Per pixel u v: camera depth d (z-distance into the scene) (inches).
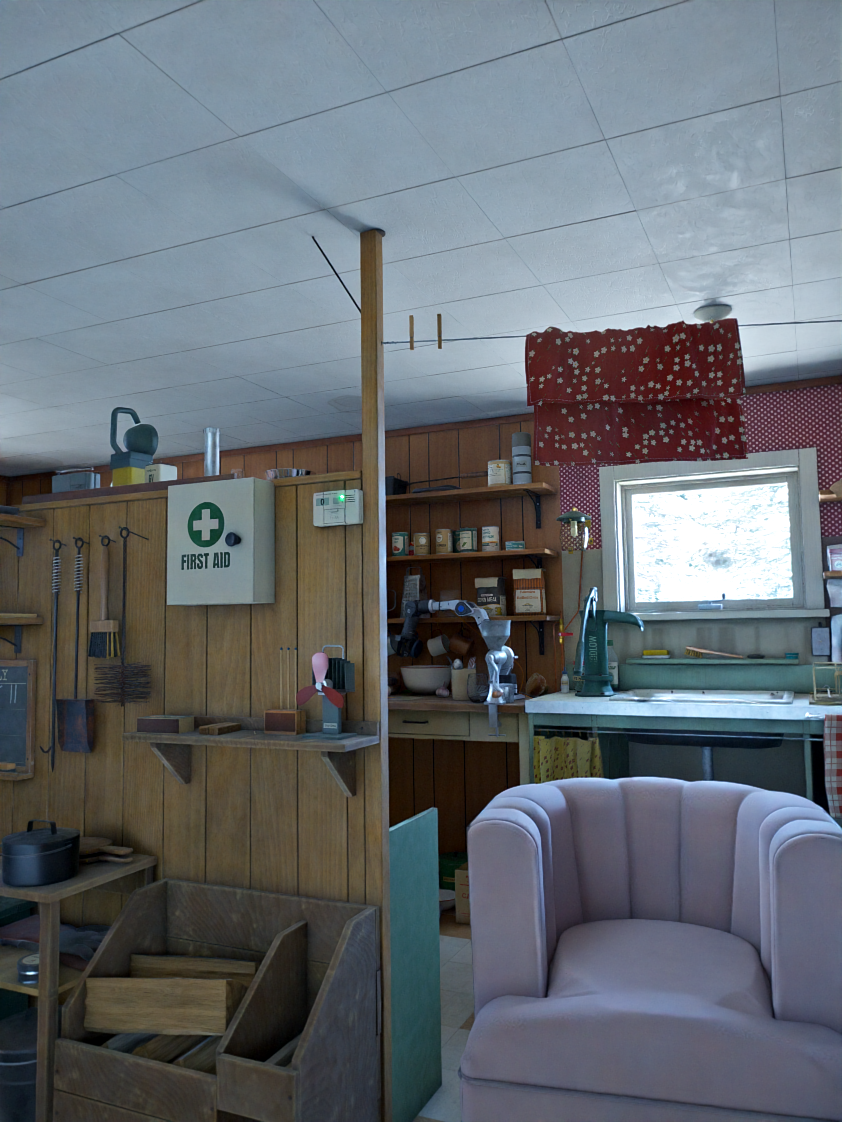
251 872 82.19
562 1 52.39
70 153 68.06
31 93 60.44
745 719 113.37
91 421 153.67
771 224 82.01
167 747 82.74
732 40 56.12
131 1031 72.36
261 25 54.04
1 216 78.10
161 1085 67.77
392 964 78.25
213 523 82.41
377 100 61.86
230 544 79.95
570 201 77.00
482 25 54.35
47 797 93.70
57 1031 74.81
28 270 89.76
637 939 75.59
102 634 89.75
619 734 134.55
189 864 85.22
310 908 78.11
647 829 82.95
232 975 74.40
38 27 53.91
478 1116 60.54
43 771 94.14
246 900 80.99
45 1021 73.95
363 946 73.17
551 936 74.43
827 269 92.64
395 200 76.31
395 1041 78.06
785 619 133.16
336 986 68.88
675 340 77.50
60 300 97.87
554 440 79.65
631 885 82.93
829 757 105.91
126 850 83.51
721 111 63.83
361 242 81.95
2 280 92.18
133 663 87.32
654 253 88.05
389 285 95.12
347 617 79.79
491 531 146.36
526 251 87.08
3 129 64.70
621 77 59.69
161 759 82.58
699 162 70.80
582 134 66.53
